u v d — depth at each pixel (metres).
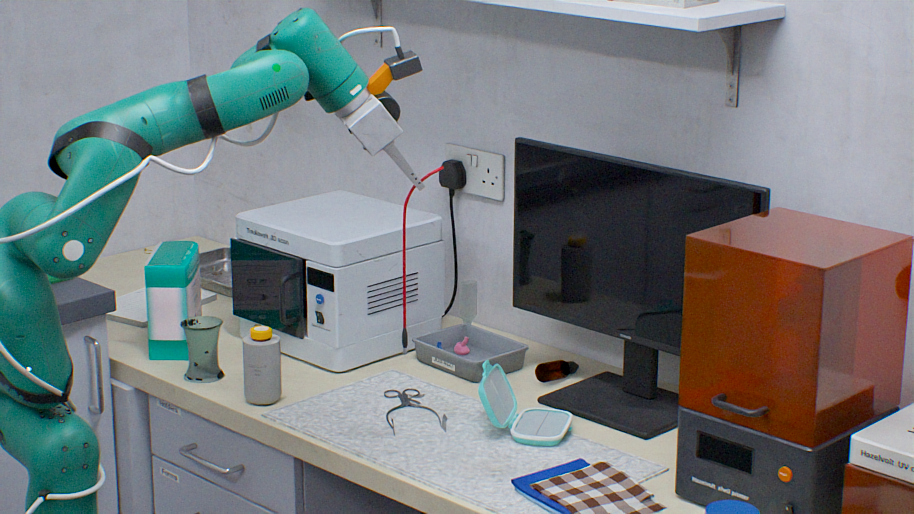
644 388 2.729
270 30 3.414
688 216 2.556
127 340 3.044
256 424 2.681
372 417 2.677
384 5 3.160
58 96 3.411
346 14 3.241
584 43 2.831
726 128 2.658
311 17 2.222
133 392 2.920
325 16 3.285
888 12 2.413
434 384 2.821
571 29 2.845
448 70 3.074
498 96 2.998
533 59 2.920
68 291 2.861
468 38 3.022
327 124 3.346
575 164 2.698
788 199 2.601
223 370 2.894
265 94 2.144
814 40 2.511
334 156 3.350
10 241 2.040
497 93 2.998
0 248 2.113
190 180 3.697
